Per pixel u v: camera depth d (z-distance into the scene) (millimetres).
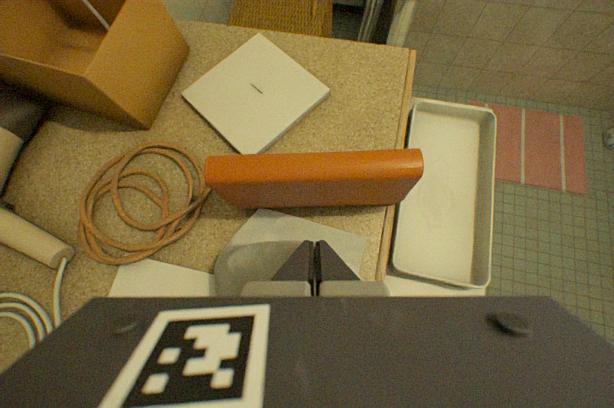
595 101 1298
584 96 1286
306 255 112
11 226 313
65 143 389
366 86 388
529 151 1296
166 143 370
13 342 315
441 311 59
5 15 365
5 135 351
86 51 425
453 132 412
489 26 1079
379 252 323
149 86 364
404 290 355
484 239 352
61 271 320
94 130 392
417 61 1307
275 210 343
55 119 402
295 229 334
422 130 416
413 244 368
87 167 376
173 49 385
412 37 1196
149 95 369
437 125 417
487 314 58
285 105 372
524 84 1296
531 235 1188
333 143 366
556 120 1332
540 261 1156
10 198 369
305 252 115
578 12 966
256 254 208
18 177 377
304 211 341
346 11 1611
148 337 53
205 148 374
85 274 333
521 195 1241
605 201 1213
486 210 361
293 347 51
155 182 363
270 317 58
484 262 341
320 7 862
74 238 347
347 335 53
